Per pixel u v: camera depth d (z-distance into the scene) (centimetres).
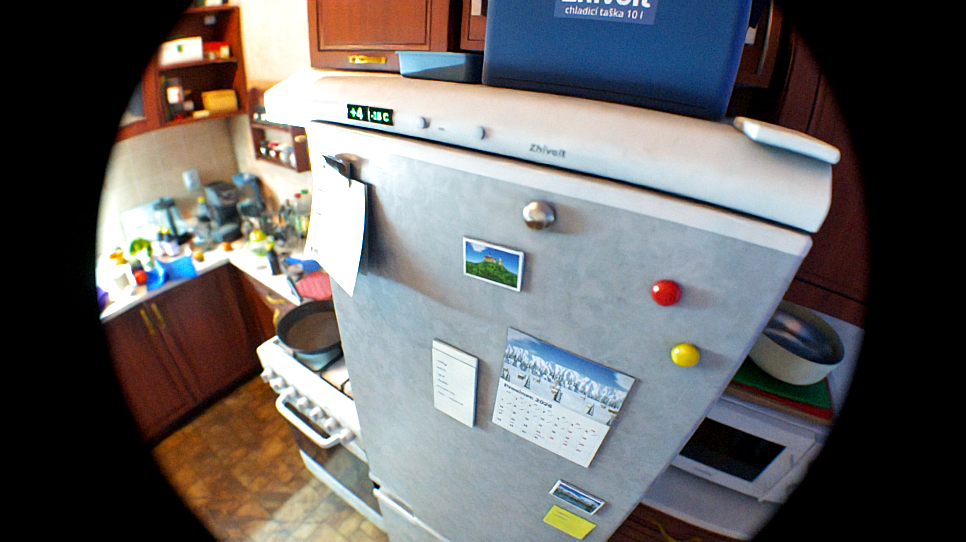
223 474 141.6
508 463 53.3
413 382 57.2
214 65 165.4
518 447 50.1
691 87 32.6
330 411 93.1
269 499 136.6
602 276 32.3
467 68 48.2
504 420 48.4
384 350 58.1
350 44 84.0
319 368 104.3
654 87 34.4
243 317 177.5
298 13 127.1
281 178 178.3
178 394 151.1
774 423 62.3
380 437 76.3
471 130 33.9
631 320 32.8
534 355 40.4
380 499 99.9
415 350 52.8
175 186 169.2
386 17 75.4
